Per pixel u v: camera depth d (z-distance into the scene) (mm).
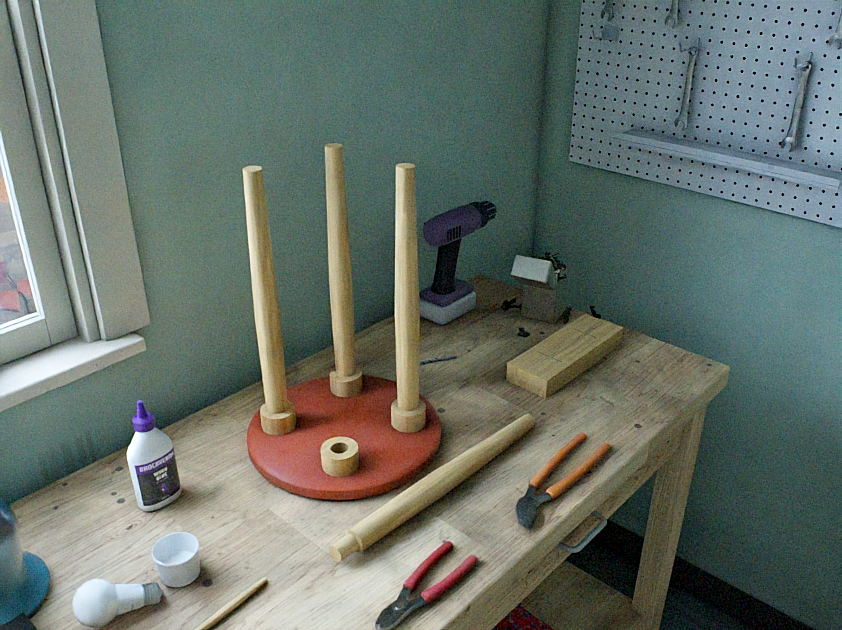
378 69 1499
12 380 1137
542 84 1905
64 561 1055
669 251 1834
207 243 1340
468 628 1103
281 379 1228
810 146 1512
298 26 1333
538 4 1794
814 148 1508
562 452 1240
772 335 1727
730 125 1608
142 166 1205
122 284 1224
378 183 1599
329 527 1115
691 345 1880
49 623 961
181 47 1188
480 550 1074
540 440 1291
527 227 2057
